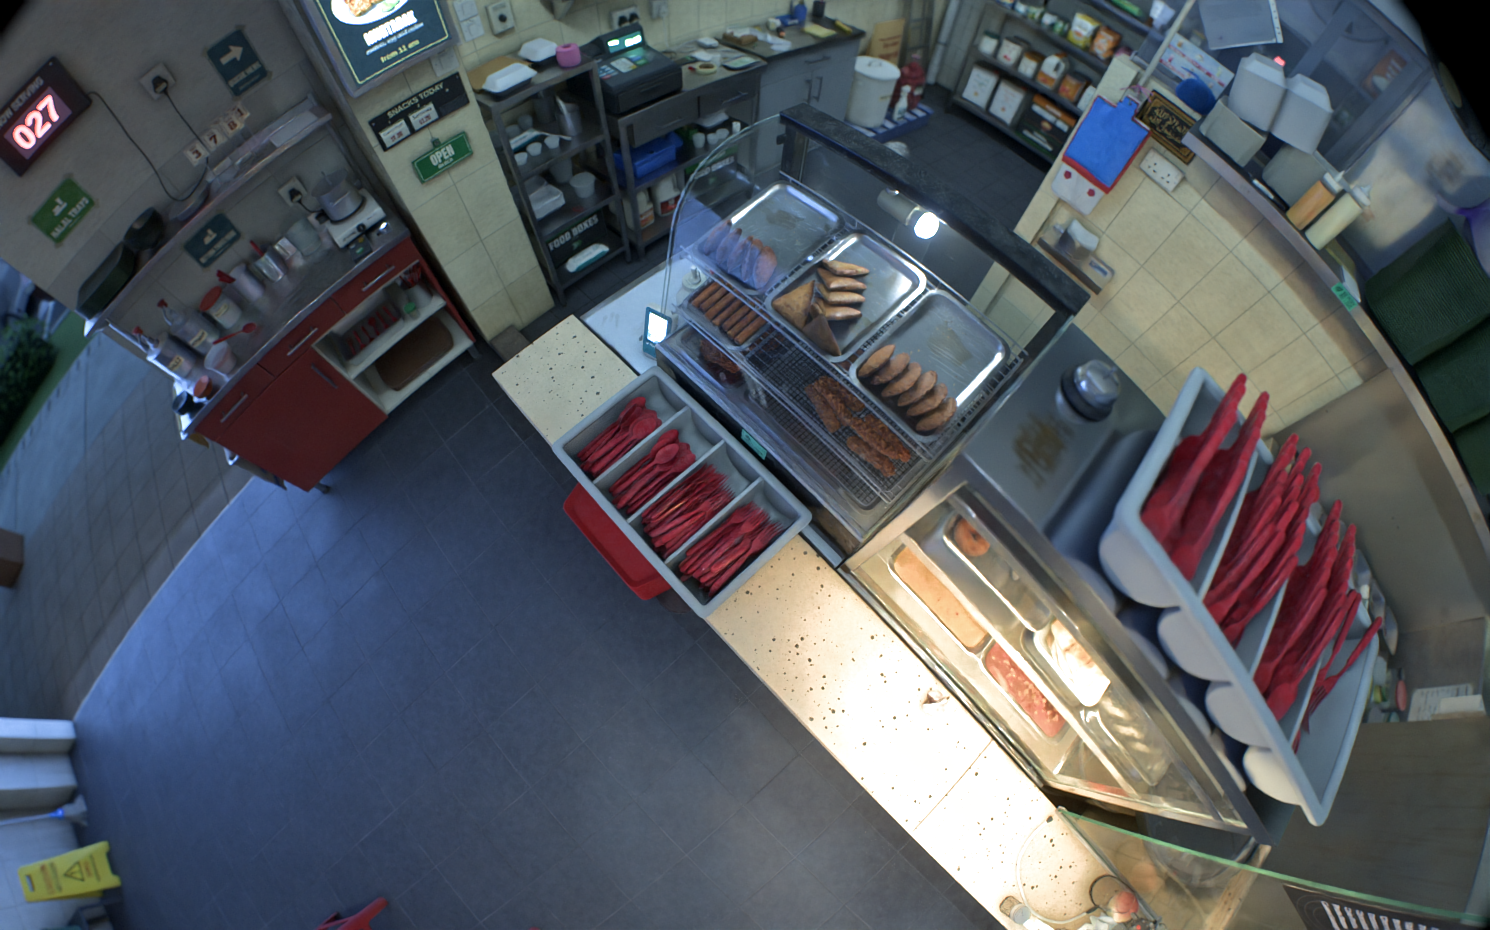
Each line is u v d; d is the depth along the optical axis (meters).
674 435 1.126
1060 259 1.522
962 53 2.832
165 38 0.536
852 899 1.589
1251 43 0.542
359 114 1.014
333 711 1.773
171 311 1.106
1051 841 0.906
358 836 1.619
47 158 0.467
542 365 1.260
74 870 1.135
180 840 1.513
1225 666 0.348
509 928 1.540
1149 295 1.407
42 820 1.217
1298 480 0.378
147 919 1.328
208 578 1.934
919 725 1.000
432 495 2.061
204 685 1.770
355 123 1.078
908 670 1.035
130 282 0.857
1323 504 1.156
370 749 1.734
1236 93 0.606
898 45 2.484
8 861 0.842
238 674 1.798
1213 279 1.144
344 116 1.145
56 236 0.631
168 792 1.584
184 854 1.493
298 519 2.030
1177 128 0.906
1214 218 1.008
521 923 1.549
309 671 1.820
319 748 1.722
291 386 1.522
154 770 1.610
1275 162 0.656
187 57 0.633
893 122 2.755
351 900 1.527
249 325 1.294
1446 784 0.361
